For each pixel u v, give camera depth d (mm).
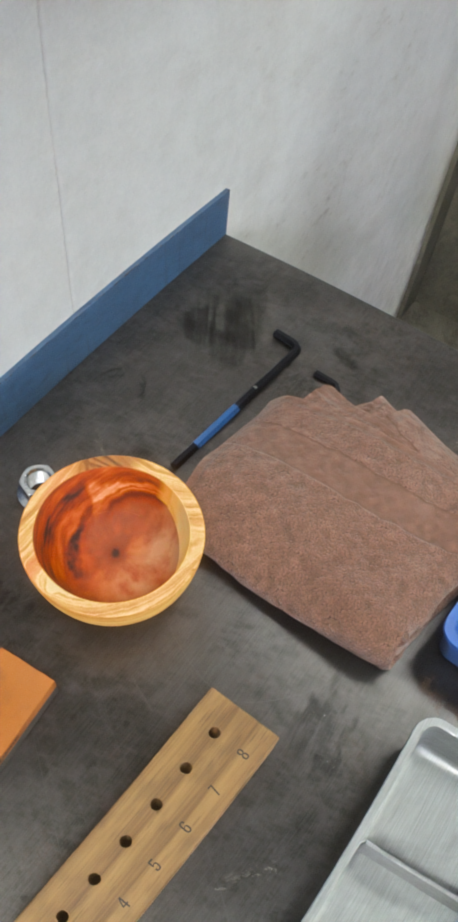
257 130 724
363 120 939
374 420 632
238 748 493
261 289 753
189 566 529
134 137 569
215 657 565
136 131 566
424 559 563
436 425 671
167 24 512
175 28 523
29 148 482
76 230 584
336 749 532
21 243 538
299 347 705
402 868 462
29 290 581
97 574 582
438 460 629
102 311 681
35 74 442
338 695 551
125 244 656
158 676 558
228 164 719
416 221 1497
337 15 709
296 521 579
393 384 694
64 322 647
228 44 590
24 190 504
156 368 700
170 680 557
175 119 599
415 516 583
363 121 941
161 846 462
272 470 601
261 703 548
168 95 570
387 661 535
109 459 572
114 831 467
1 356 602
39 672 533
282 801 514
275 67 676
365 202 1146
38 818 508
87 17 445
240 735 497
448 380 698
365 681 556
